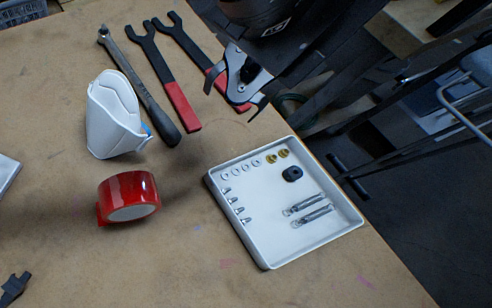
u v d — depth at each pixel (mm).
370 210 1254
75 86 445
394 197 1276
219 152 396
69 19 504
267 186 372
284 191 369
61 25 498
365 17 145
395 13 442
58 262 340
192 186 376
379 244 344
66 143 405
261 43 170
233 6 117
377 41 488
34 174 386
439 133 791
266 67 173
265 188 371
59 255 344
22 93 441
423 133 1197
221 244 346
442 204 1260
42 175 386
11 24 1377
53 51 474
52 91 442
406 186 1296
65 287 329
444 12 441
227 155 394
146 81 447
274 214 357
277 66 168
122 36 486
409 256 1175
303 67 169
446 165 1334
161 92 438
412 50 434
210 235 351
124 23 498
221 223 356
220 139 404
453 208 1253
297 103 1238
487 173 1316
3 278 334
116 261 340
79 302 323
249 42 174
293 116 713
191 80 447
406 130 1250
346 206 344
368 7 142
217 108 425
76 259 342
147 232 353
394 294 322
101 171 387
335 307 317
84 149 401
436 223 1227
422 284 1132
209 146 400
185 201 368
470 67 445
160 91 439
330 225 351
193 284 329
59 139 407
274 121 415
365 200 1272
